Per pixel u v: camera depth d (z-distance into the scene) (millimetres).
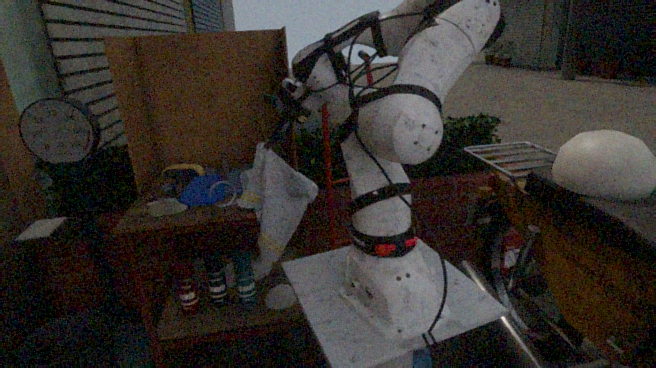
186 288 1317
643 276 843
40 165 1673
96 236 1576
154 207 1161
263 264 1635
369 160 695
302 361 1524
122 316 1722
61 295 1753
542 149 1461
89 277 1748
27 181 1673
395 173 696
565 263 1084
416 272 676
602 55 9480
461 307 704
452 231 2010
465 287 759
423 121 556
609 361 1443
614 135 984
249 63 1517
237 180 1432
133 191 1801
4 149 1549
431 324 654
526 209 1237
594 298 990
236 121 1581
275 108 1591
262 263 1633
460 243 2044
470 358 1496
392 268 673
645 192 948
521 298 1335
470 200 1650
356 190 683
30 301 1609
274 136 1131
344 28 922
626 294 892
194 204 1226
